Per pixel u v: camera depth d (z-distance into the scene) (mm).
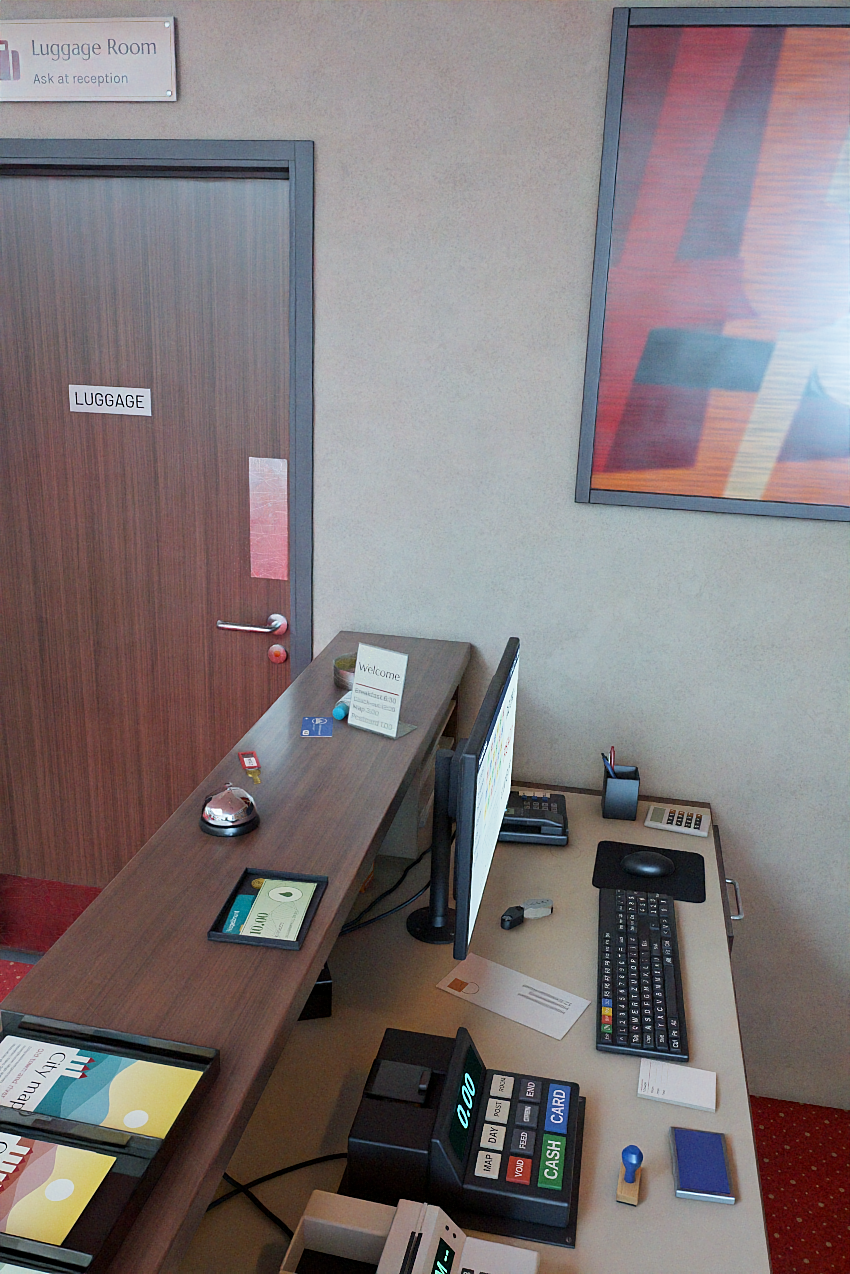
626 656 2273
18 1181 885
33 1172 895
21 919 2926
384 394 2203
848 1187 2281
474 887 1549
